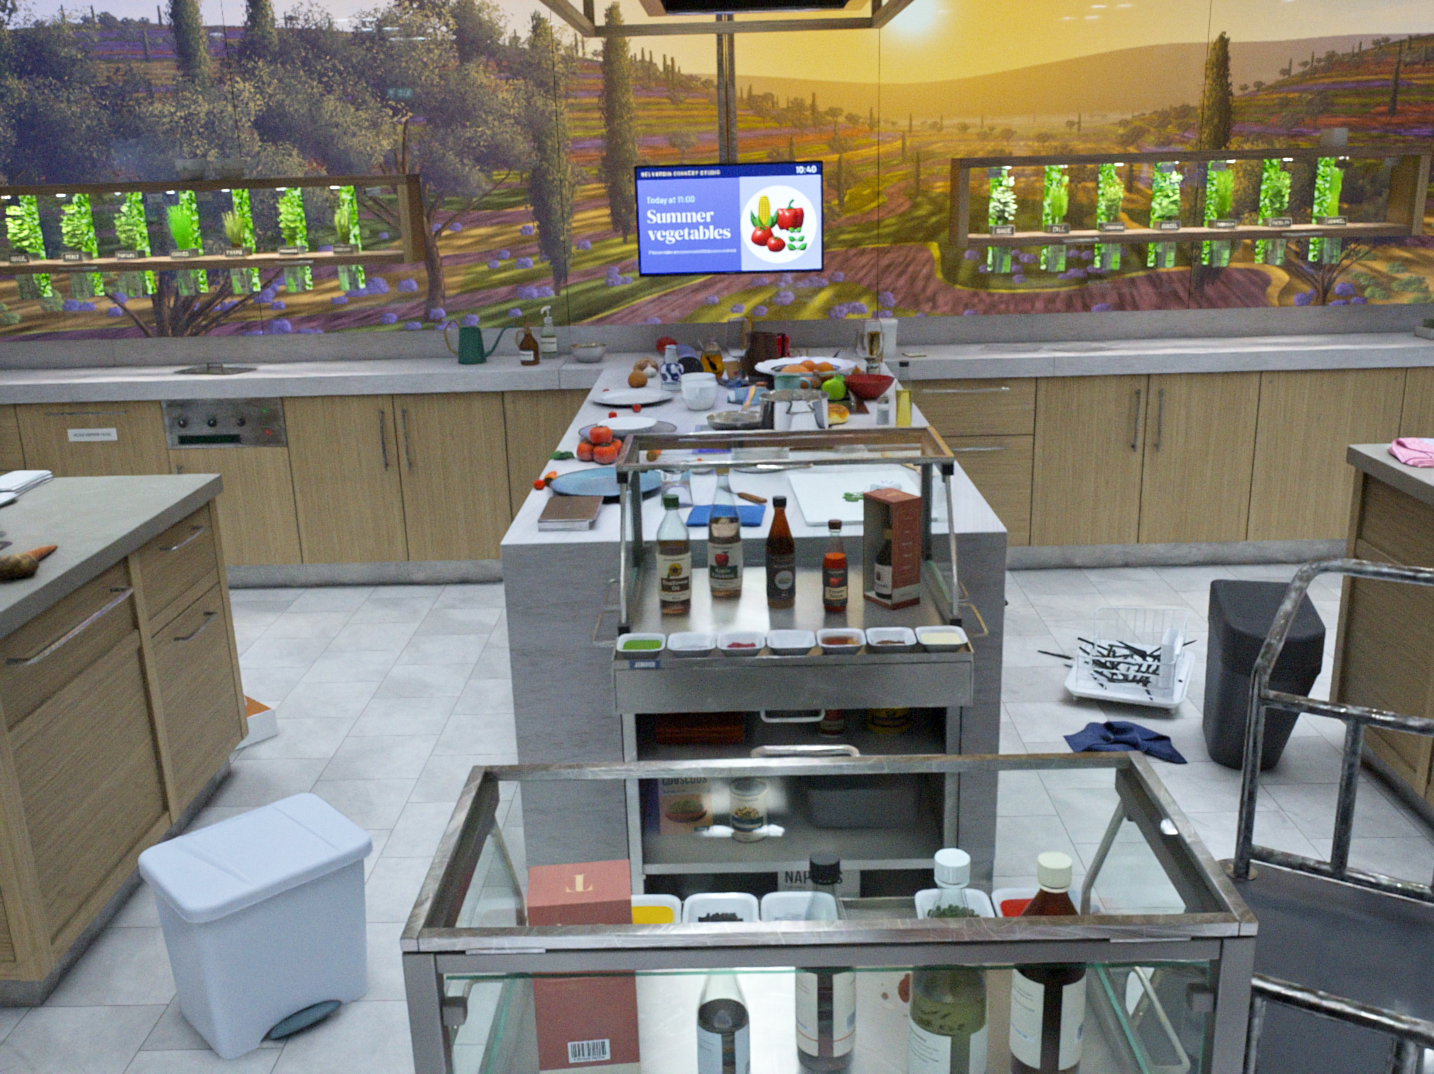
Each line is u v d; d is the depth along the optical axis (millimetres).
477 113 5344
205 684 3601
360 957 2789
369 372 5288
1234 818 3450
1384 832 3359
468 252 5505
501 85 5312
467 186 5427
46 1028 2743
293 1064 2611
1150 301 5536
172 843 2705
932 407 5266
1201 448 5304
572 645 2938
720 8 3724
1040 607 5068
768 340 4712
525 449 5332
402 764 3902
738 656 2347
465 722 4181
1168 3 5199
